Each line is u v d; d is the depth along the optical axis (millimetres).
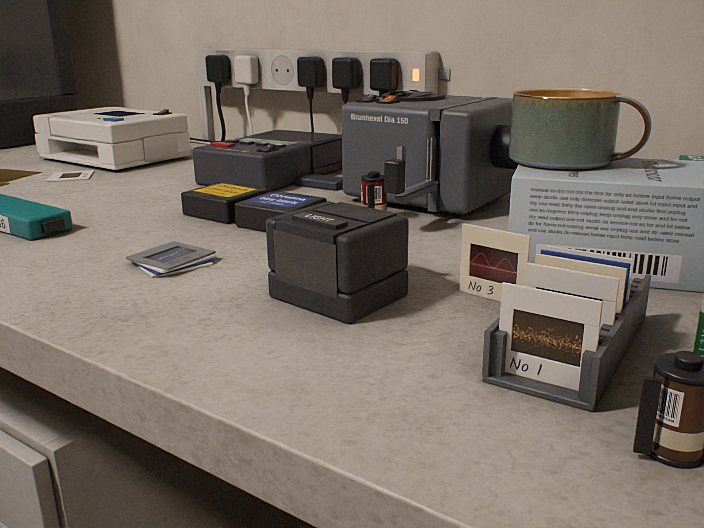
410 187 621
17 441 642
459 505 267
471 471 288
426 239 599
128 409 377
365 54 879
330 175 859
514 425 320
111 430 659
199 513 786
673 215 463
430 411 332
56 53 1115
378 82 855
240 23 1035
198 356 391
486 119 642
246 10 1021
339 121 977
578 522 257
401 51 852
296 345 403
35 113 1104
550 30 770
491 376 357
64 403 687
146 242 600
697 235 462
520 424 321
